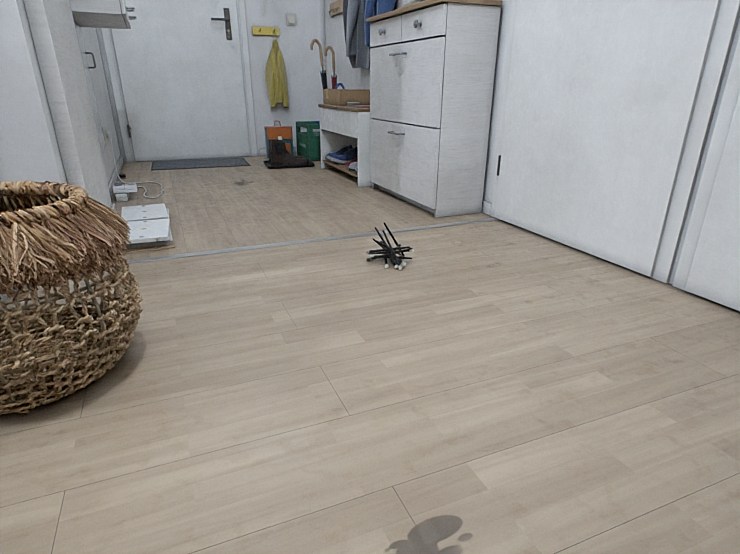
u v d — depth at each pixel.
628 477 0.788
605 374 1.067
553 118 1.873
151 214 2.150
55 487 0.764
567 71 1.778
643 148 1.544
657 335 1.235
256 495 0.750
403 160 2.504
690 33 1.364
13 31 1.344
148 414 0.932
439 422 0.913
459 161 2.261
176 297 1.442
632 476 0.790
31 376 1.030
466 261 1.747
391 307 1.383
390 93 2.529
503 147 2.169
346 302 1.414
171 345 1.178
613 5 1.570
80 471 0.796
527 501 0.741
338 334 1.232
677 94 1.421
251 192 2.847
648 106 1.508
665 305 1.403
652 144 1.514
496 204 2.274
